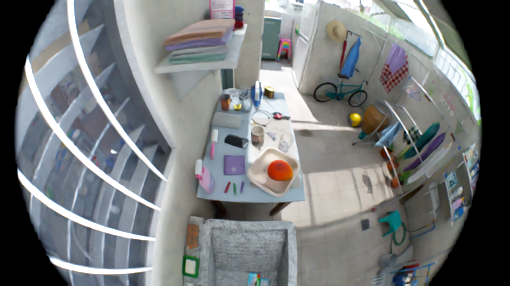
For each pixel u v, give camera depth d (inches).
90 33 4.15
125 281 5.01
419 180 39.02
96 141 7.08
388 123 73.06
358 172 65.52
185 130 25.37
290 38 141.82
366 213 49.70
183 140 24.61
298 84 111.02
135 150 11.82
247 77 103.04
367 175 63.82
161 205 16.11
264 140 38.95
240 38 20.77
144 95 13.93
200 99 32.85
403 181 47.67
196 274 17.37
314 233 47.42
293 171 32.58
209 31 11.22
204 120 37.37
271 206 56.15
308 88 107.23
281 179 28.97
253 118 44.30
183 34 11.24
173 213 19.22
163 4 11.15
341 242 42.81
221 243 23.89
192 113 28.44
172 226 18.14
